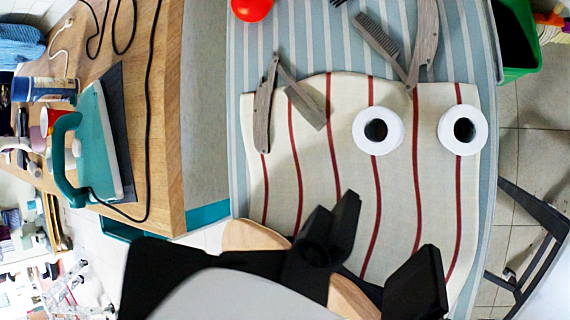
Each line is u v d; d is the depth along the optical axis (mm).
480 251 276
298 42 361
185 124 526
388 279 125
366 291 265
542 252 727
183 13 498
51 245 2780
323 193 363
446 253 296
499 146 966
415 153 308
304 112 359
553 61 791
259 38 387
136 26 512
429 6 277
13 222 2505
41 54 850
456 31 271
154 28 482
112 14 562
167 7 465
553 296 243
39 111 876
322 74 349
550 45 786
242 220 374
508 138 944
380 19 310
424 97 297
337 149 350
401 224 321
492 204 270
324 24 343
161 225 509
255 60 393
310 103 354
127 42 528
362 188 340
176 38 490
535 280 283
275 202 396
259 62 390
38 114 886
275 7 372
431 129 297
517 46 712
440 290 87
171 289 58
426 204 306
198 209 1120
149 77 495
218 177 613
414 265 111
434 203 301
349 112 340
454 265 291
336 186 355
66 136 714
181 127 517
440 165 295
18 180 2686
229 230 399
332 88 346
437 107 291
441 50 282
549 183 854
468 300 283
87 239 2619
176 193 508
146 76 491
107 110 553
